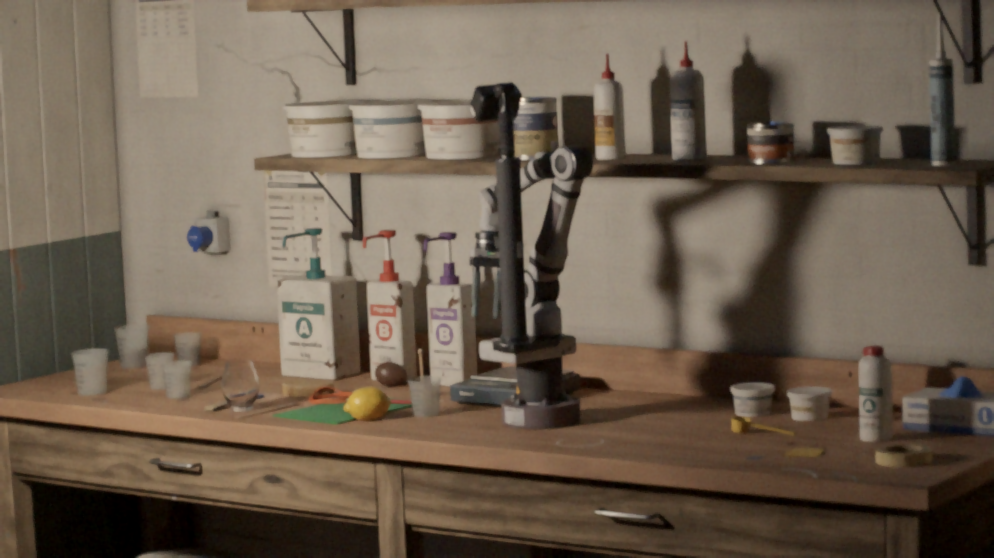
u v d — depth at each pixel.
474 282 5.438
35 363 6.412
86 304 6.561
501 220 5.242
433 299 5.891
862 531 4.712
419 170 5.742
